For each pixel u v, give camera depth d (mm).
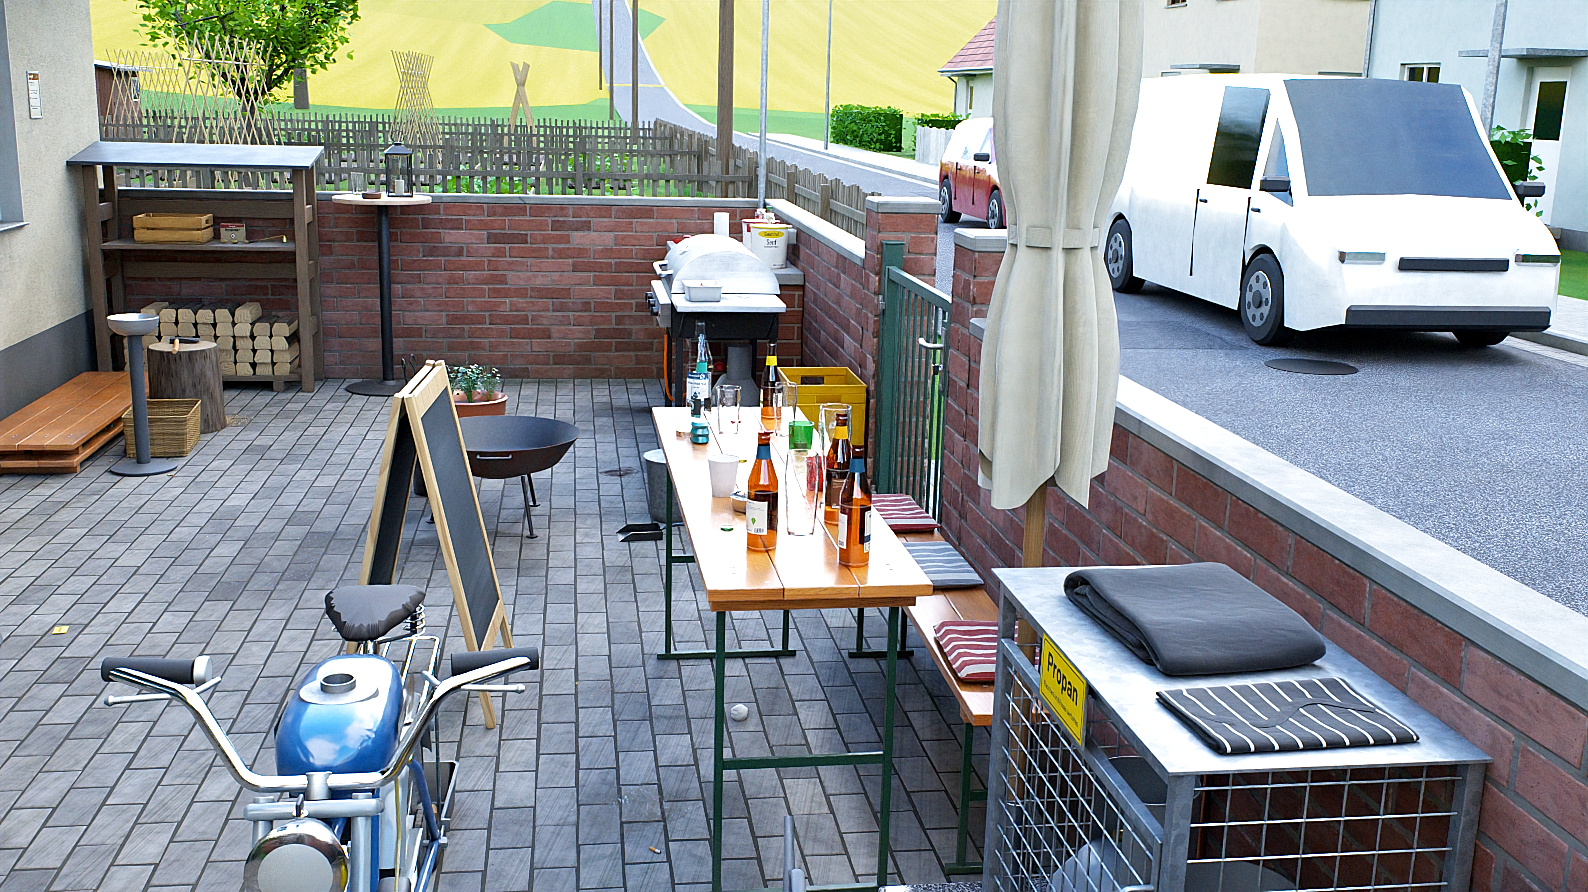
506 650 2116
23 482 6552
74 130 8200
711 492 3707
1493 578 2091
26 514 6081
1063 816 3637
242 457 7087
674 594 5329
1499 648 1910
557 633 4918
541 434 6335
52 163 7849
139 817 3620
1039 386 2748
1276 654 2197
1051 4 2615
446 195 8876
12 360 7271
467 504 4423
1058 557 3673
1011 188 2740
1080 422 2757
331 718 2113
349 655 2358
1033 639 2928
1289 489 2548
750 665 4691
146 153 8321
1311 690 2098
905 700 4450
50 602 5074
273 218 8763
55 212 7890
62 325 7986
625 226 9069
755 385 6991
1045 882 3302
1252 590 2392
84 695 4323
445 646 4775
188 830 3561
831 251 6847
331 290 8904
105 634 4792
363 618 2458
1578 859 1769
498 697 4390
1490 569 2132
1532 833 1857
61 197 7984
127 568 5447
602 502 6493
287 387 8698
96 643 4714
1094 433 2834
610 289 9142
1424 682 2088
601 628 4971
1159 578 2411
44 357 7711
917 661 4760
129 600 5115
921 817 3731
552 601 5225
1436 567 2134
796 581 3047
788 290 7659
